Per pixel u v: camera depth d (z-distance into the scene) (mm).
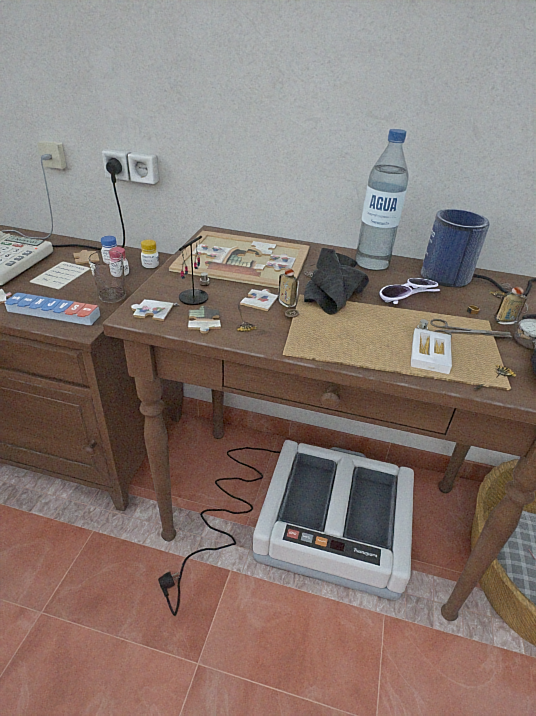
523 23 876
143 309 895
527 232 1080
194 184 1218
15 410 1240
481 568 1025
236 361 830
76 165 1273
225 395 1623
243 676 1063
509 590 1104
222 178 1190
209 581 1230
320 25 957
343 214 1164
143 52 1071
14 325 1014
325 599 1209
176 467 1518
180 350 850
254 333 860
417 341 832
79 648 1090
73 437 1243
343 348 830
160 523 1356
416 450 1529
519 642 1151
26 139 1267
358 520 1307
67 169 1287
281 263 1071
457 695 1055
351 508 1336
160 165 1213
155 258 1242
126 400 1231
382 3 912
